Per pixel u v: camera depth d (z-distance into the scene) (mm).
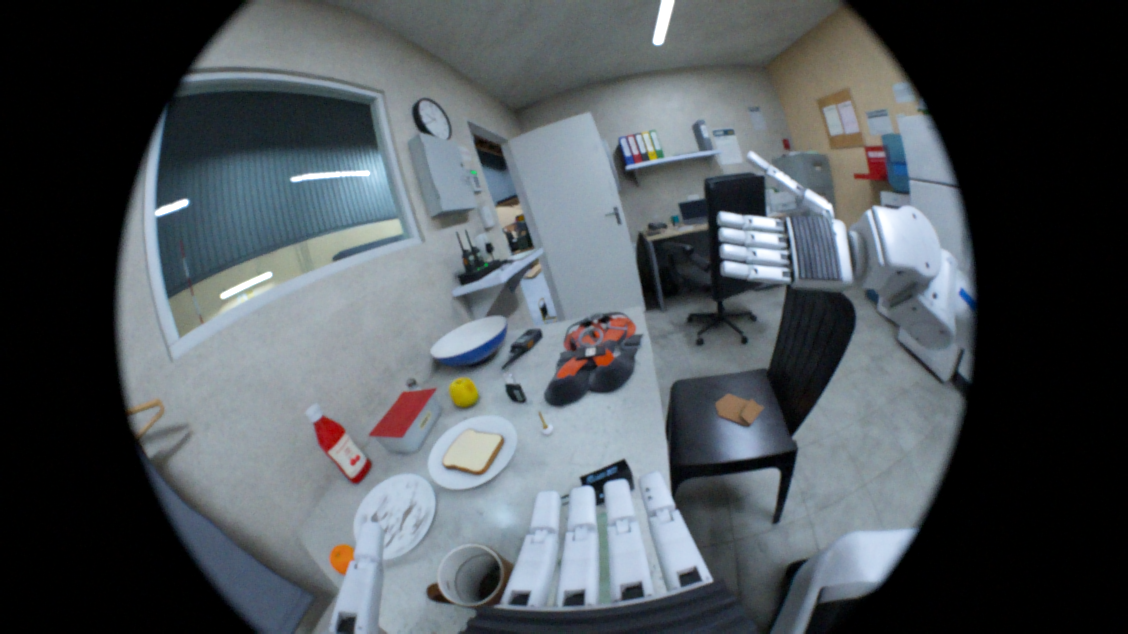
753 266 210
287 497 281
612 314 750
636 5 855
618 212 2201
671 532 73
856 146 763
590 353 590
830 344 344
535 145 2103
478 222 1420
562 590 56
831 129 977
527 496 340
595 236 2337
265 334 358
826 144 1160
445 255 1101
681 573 50
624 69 1887
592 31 1199
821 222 158
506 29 1040
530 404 571
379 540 78
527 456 424
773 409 553
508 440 462
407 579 203
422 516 317
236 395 253
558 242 2434
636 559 64
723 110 1880
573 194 2226
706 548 533
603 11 946
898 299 92
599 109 2291
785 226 194
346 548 210
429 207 1008
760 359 1274
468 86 1503
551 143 2069
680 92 1948
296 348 437
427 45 952
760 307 1771
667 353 1759
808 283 171
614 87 2128
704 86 1818
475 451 442
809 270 167
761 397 618
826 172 1299
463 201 1159
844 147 921
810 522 363
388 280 779
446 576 165
